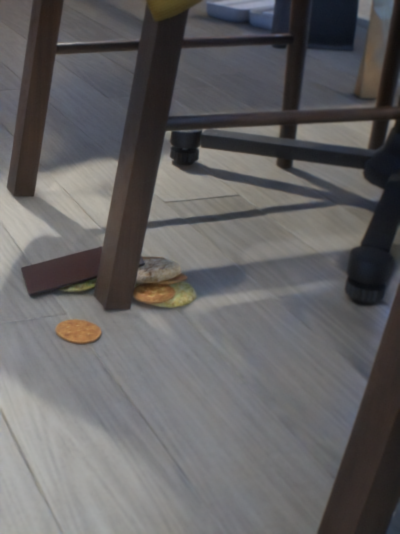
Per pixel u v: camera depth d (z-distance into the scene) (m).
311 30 2.242
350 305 1.070
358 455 0.638
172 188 1.388
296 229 1.262
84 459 0.808
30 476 0.787
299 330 1.015
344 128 1.680
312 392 0.906
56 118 1.684
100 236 1.228
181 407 0.881
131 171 0.983
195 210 1.316
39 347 0.974
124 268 1.029
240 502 0.759
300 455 0.816
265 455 0.816
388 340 0.612
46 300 1.068
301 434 0.843
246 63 2.096
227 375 0.933
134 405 0.884
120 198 1.007
